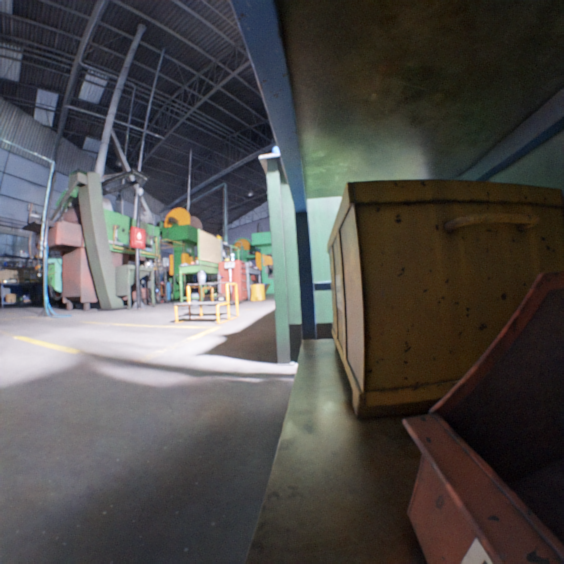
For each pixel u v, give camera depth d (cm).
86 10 335.7
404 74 22.3
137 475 27.4
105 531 15.2
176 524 19.2
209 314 290.1
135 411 49.4
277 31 15.0
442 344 21.4
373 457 17.8
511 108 22.0
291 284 88.6
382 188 23.0
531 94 17.4
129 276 403.7
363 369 22.8
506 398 8.9
